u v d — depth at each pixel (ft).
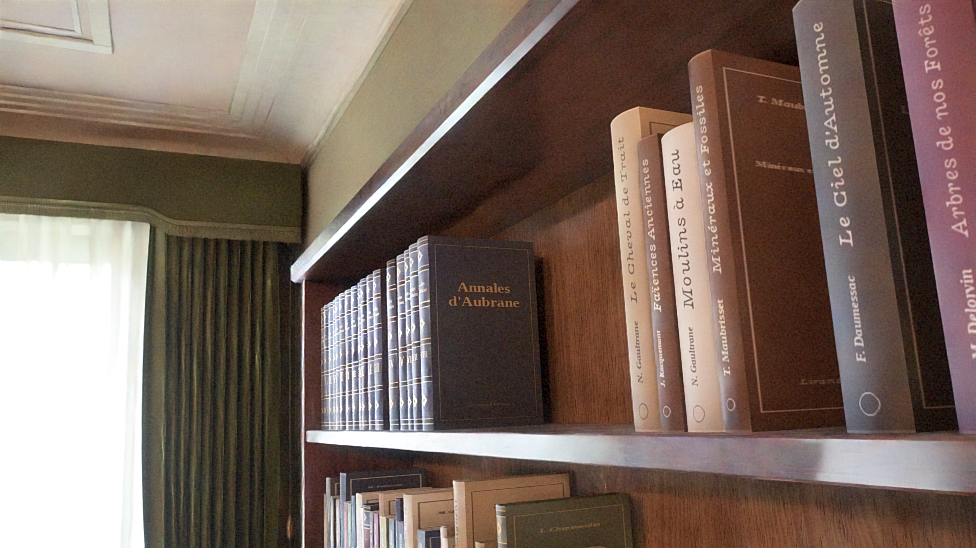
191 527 8.154
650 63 2.029
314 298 4.918
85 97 8.049
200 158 8.679
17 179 7.842
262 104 8.267
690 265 1.522
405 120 5.719
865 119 1.176
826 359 1.475
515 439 2.049
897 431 1.100
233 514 8.279
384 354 3.594
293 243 9.486
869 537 1.836
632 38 1.887
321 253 4.180
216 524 8.264
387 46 6.243
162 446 8.075
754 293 1.428
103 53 7.184
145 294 8.368
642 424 1.667
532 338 3.146
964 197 1.010
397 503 3.327
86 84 7.809
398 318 3.350
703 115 1.497
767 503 2.140
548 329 3.353
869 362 1.140
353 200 3.494
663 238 1.613
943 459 0.948
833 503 1.936
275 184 8.976
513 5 4.029
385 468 4.906
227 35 6.955
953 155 1.025
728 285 1.421
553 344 3.306
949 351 1.035
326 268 4.566
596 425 2.482
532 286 3.192
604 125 2.460
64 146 8.099
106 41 6.864
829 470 1.105
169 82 7.849
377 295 3.660
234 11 6.557
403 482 4.365
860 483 1.057
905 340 1.111
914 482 0.983
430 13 5.271
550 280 3.351
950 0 1.043
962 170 1.014
